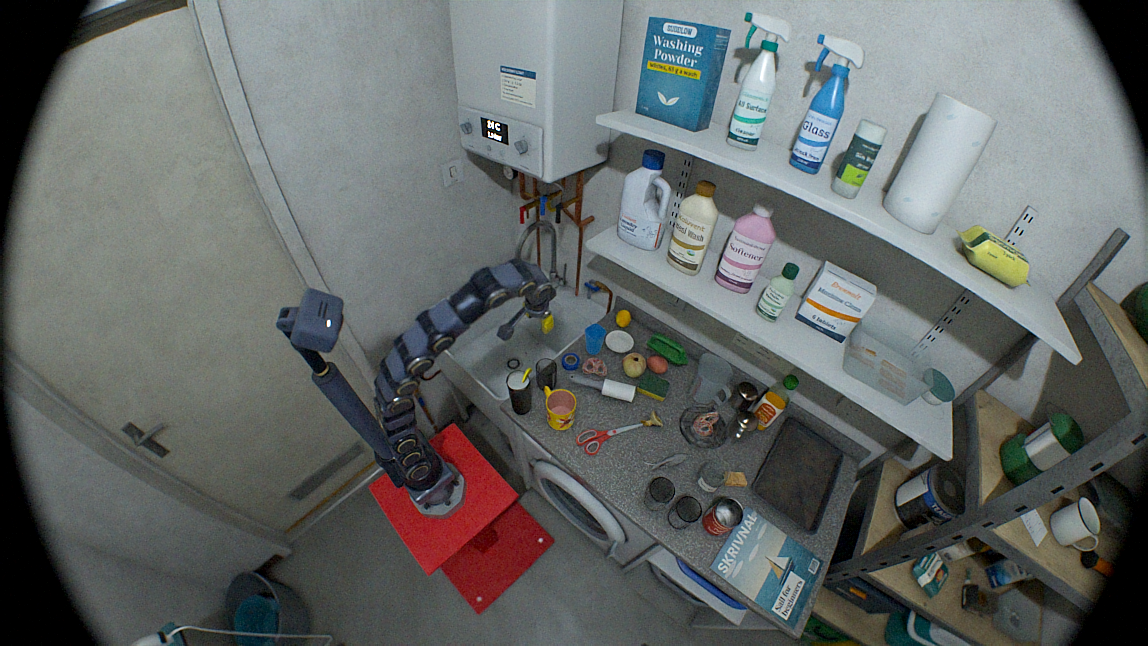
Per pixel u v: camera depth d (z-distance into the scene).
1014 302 0.380
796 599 0.707
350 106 0.803
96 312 0.515
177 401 0.792
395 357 0.525
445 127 1.071
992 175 0.448
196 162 0.614
